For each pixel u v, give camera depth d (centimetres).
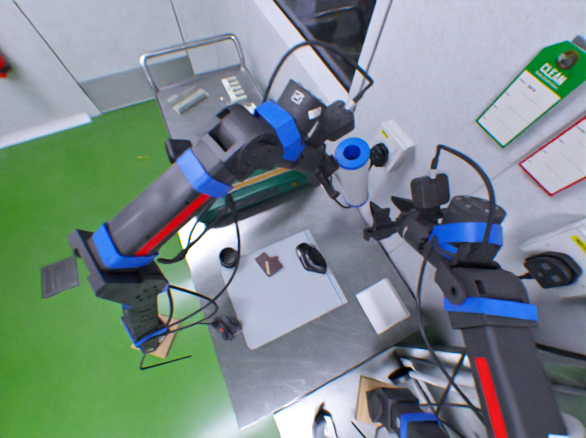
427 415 42.2
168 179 29.1
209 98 113.3
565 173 31.0
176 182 28.8
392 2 45.2
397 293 71.4
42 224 170.3
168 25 181.2
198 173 28.2
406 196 61.7
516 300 27.4
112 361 137.6
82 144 200.0
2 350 137.9
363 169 50.1
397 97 52.6
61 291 163.7
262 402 59.7
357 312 68.9
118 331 144.0
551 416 22.6
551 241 33.2
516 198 38.4
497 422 24.3
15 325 143.5
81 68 180.3
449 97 42.3
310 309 68.8
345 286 71.8
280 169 78.3
